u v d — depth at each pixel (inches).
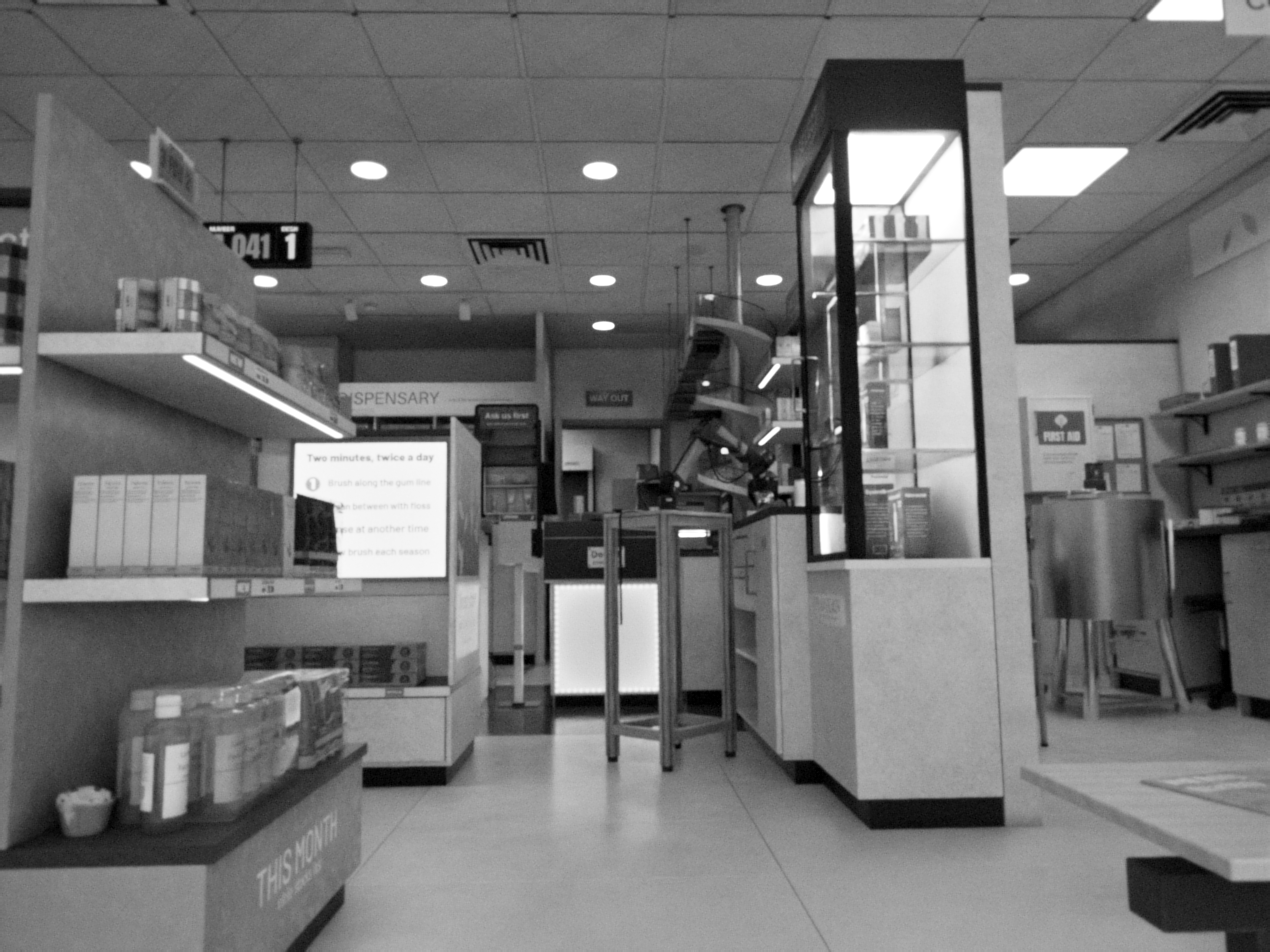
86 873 49.06
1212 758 133.94
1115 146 191.27
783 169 200.53
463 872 85.94
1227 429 210.80
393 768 122.33
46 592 50.64
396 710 121.47
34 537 51.69
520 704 198.70
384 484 137.13
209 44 151.30
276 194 209.99
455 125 179.23
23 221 67.61
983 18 146.75
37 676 51.85
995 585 101.80
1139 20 147.81
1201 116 179.09
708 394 221.31
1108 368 227.36
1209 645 199.24
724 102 171.91
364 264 257.05
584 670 197.88
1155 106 175.34
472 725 140.85
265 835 57.77
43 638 52.43
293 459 137.12
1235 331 207.82
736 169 200.14
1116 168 202.05
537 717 182.22
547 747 149.47
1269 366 194.72
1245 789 43.32
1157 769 48.66
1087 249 252.45
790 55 156.64
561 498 326.52
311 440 137.51
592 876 84.31
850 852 90.63
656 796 114.93
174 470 68.44
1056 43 154.09
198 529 52.58
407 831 100.29
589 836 97.44
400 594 136.34
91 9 141.21
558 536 200.44
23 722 50.58
